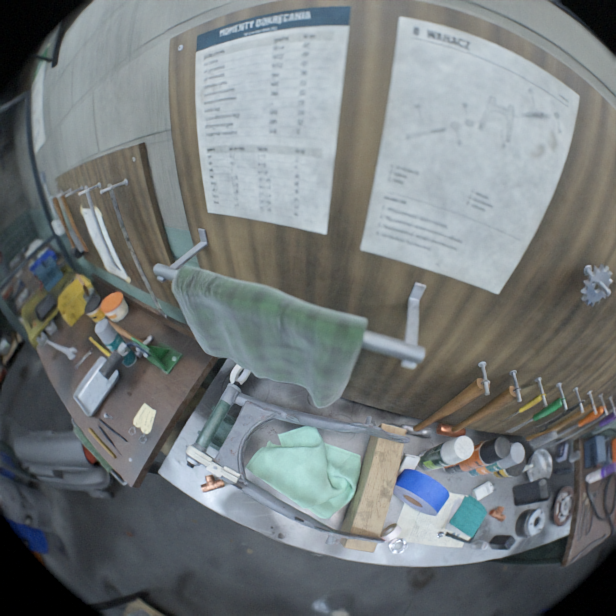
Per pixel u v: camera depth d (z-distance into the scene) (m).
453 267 0.270
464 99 0.139
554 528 0.216
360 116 0.190
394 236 0.274
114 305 0.706
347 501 0.425
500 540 0.260
